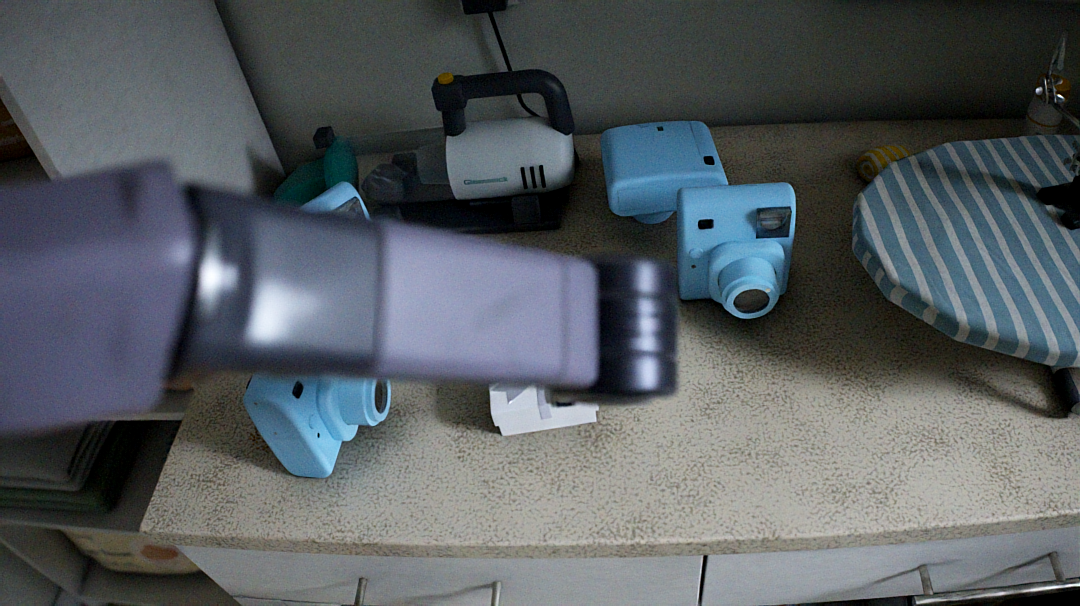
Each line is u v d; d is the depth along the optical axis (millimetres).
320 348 204
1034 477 534
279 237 197
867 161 794
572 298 276
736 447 600
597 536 563
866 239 588
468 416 660
